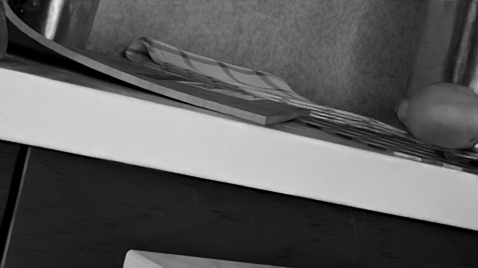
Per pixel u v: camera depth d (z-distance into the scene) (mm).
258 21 1116
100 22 1034
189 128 573
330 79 1170
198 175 581
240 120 602
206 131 578
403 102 899
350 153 626
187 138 574
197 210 602
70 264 571
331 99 1175
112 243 580
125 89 604
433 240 687
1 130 525
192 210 600
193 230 603
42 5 871
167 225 594
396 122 1223
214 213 607
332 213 646
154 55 992
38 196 556
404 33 1207
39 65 613
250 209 618
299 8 1137
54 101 535
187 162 576
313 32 1150
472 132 873
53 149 541
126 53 1025
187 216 599
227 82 881
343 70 1176
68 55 633
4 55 618
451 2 1044
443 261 694
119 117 553
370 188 637
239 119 608
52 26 874
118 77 629
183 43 1080
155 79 702
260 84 1037
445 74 1040
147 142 563
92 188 569
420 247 683
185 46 1081
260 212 622
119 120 553
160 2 1060
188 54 1027
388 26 1195
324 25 1155
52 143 538
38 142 535
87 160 565
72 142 543
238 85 879
